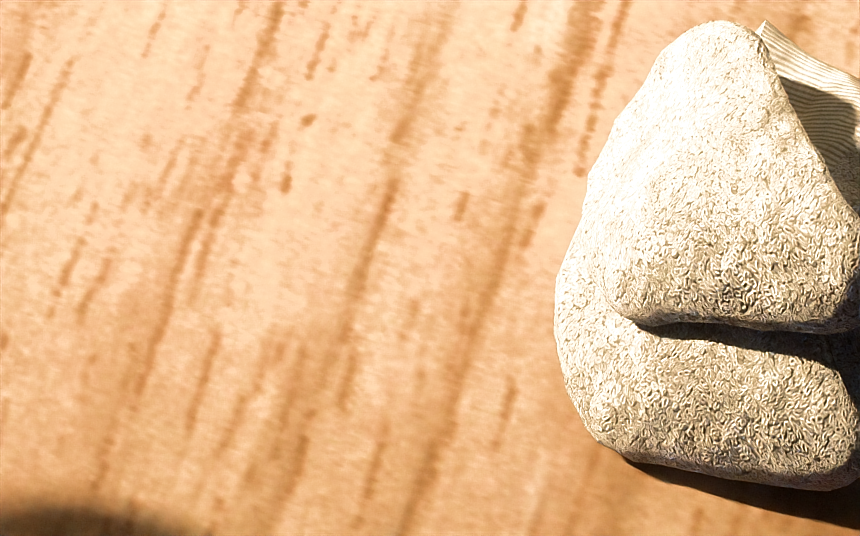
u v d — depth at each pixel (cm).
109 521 66.1
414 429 66.3
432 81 71.0
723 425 62.6
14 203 70.8
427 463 65.8
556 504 64.8
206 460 66.5
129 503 66.2
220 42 72.5
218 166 70.6
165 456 66.7
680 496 64.5
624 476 65.0
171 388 67.6
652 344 63.8
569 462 65.3
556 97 70.3
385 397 66.8
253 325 68.2
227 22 72.7
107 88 72.2
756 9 70.9
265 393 67.2
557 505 64.8
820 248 59.5
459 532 64.8
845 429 61.0
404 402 66.6
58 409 67.7
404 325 67.7
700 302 61.8
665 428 63.2
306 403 67.0
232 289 68.8
